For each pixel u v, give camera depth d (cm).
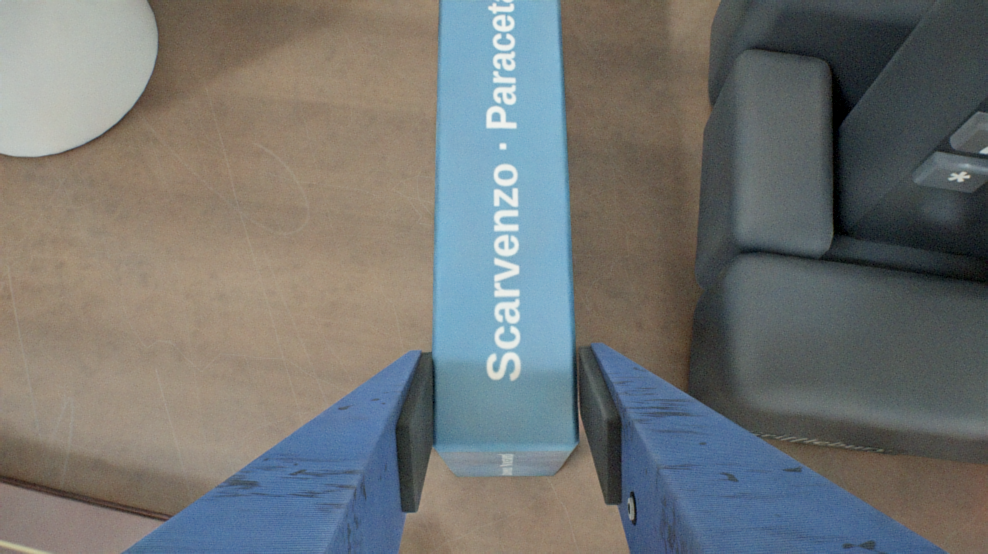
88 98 17.2
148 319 17.1
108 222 17.8
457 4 13.9
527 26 13.7
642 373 10.2
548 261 12.3
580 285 17.2
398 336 16.9
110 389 16.6
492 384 11.7
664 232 17.6
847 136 15.2
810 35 14.8
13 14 14.0
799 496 6.1
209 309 17.1
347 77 19.0
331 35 19.4
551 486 15.9
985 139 11.2
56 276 17.4
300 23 19.5
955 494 15.7
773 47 15.3
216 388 16.6
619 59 19.1
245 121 18.6
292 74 19.0
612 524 15.6
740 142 14.6
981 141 11.2
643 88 18.8
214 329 17.0
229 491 6.7
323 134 18.5
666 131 18.4
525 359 11.8
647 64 19.0
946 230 14.7
